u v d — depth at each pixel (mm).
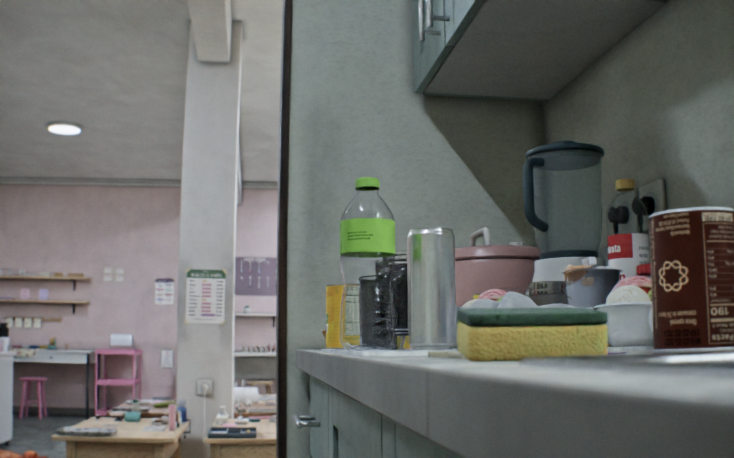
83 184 8768
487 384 302
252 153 7734
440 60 1627
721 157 1154
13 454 4952
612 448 193
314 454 1552
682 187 1270
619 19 1394
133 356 8084
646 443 175
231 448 3286
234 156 4381
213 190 4334
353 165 1829
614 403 193
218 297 4252
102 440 3184
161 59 5094
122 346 8601
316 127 1828
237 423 3842
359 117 1849
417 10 1824
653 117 1370
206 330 4217
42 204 8672
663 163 1334
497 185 1881
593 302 1113
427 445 541
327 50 1860
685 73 1258
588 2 1325
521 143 1907
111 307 8643
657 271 610
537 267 1381
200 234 4287
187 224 4283
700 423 153
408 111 1871
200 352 4194
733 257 587
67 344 8074
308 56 1850
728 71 1131
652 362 282
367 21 1888
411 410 446
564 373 298
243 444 3297
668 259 599
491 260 1531
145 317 8692
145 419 3996
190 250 4265
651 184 1360
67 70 5226
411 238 941
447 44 1535
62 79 5406
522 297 965
